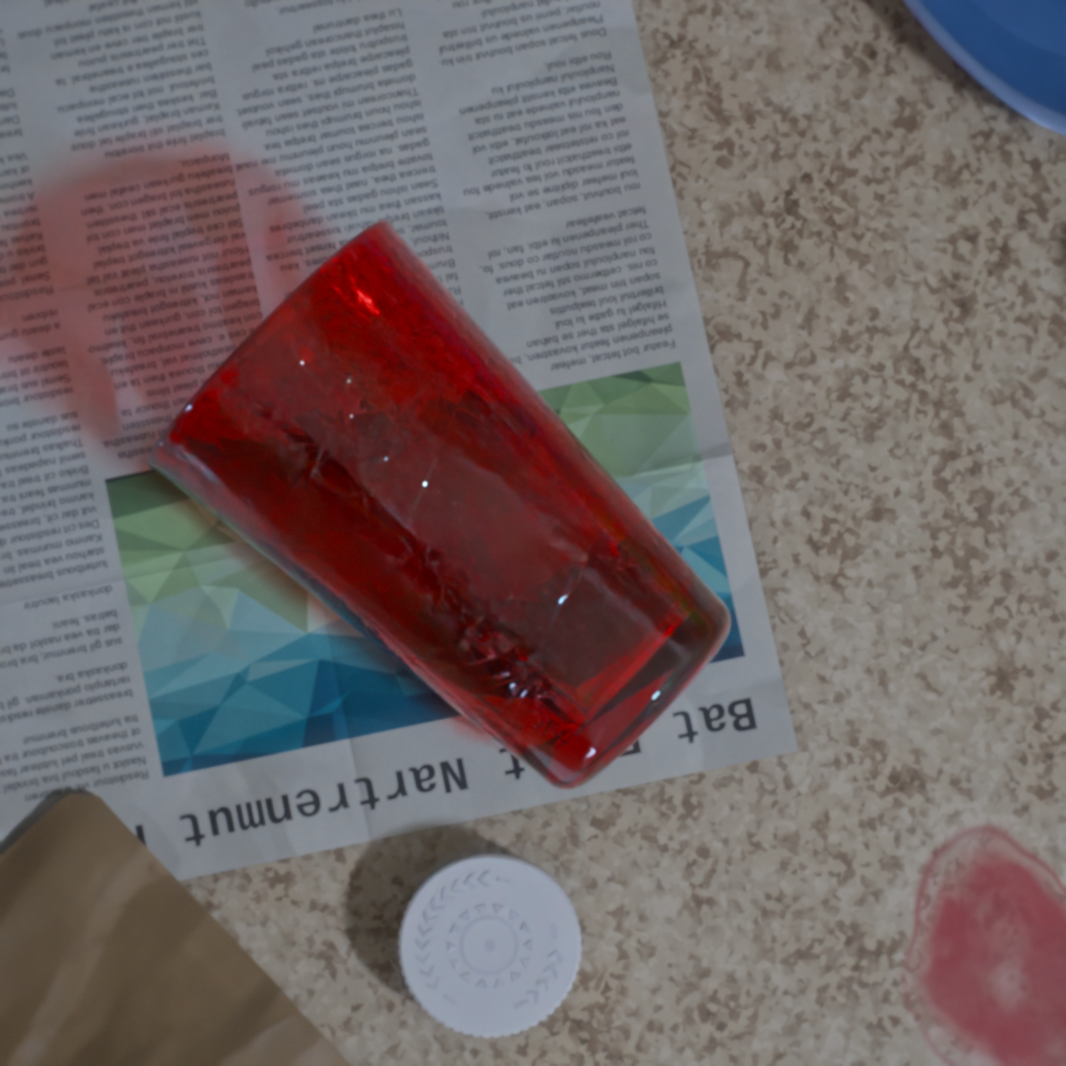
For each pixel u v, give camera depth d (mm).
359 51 723
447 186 719
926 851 701
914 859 701
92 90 721
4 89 721
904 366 715
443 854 700
